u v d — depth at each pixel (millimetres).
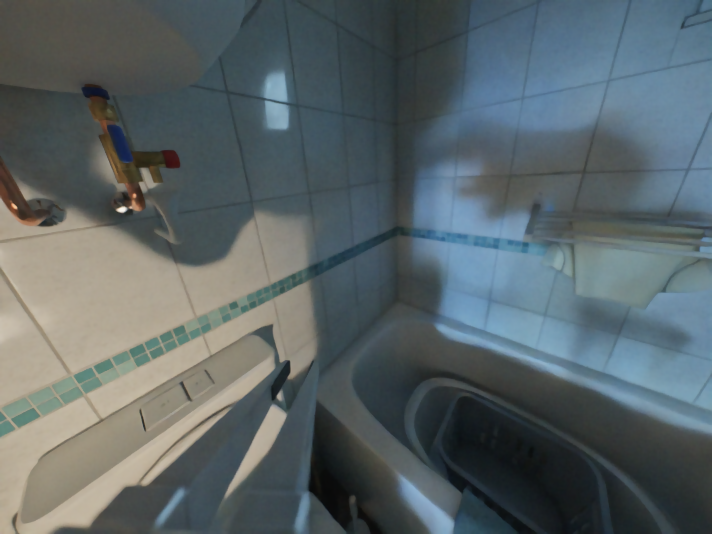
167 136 448
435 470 781
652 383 769
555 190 779
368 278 1105
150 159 315
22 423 372
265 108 586
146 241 451
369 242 1060
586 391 840
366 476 777
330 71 722
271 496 74
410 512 656
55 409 397
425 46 899
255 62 549
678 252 392
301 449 96
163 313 493
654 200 649
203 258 535
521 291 943
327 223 827
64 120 353
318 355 916
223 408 496
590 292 579
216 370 538
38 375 376
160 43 200
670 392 747
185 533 60
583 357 873
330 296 910
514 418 902
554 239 496
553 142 746
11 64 215
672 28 552
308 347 863
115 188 406
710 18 511
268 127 601
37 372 375
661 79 583
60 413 402
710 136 563
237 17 241
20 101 321
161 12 167
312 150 721
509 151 828
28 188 338
